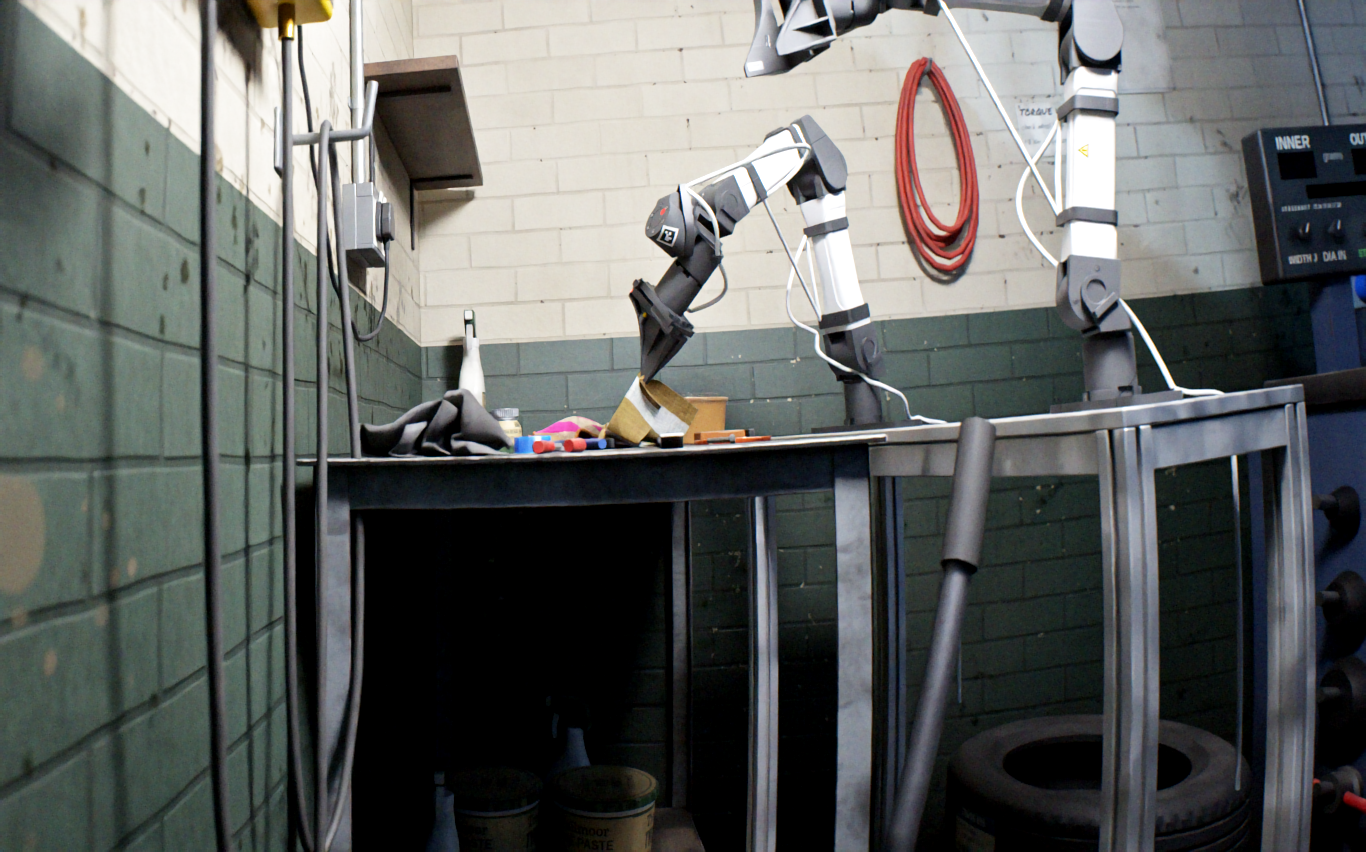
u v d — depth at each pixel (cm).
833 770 181.1
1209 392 81.8
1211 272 174.0
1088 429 73.1
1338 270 128.4
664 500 88.2
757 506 147.7
